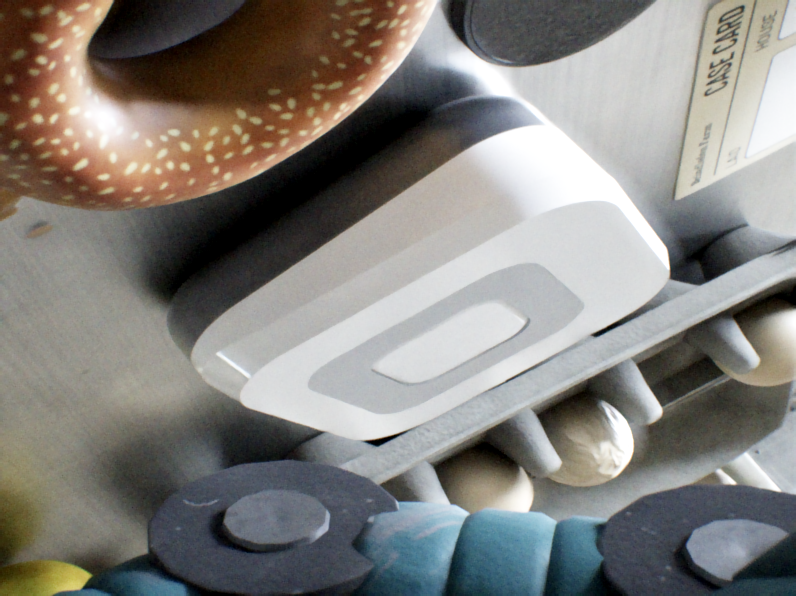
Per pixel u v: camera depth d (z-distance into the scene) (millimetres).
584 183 327
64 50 211
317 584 72
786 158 507
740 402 690
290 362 339
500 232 322
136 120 243
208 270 344
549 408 550
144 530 500
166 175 252
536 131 334
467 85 346
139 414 414
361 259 329
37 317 337
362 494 80
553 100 376
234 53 256
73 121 228
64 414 389
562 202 323
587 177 328
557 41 338
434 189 328
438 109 338
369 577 74
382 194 332
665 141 438
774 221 564
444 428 490
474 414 492
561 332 409
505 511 80
